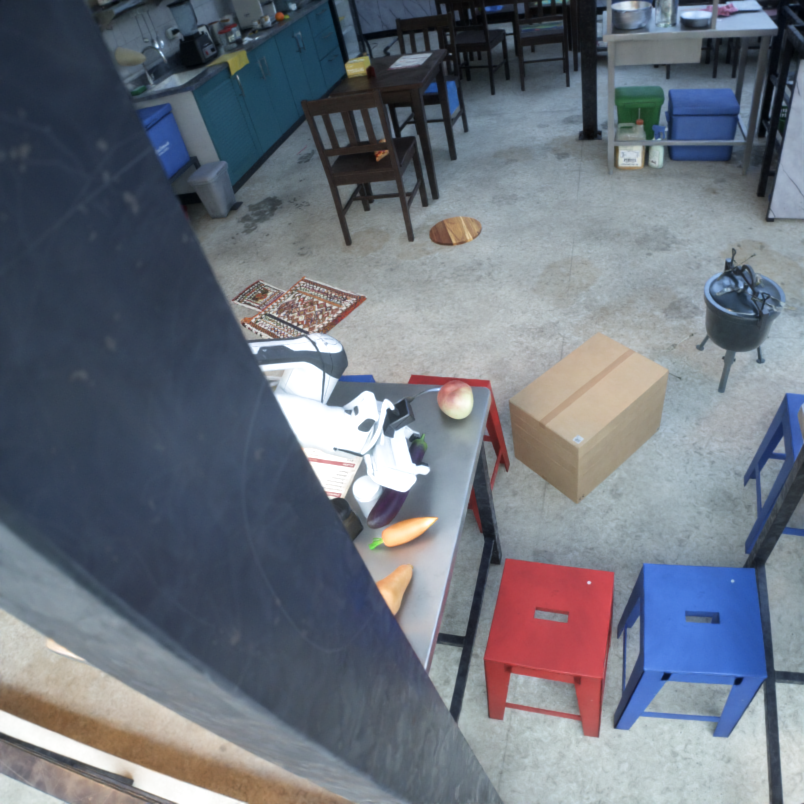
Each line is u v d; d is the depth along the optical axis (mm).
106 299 136
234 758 1587
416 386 1405
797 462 1250
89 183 127
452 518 1141
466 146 4096
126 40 3676
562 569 1348
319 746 268
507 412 2309
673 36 2760
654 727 1460
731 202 3066
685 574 1279
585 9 3249
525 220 3253
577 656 1205
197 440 175
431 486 1202
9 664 1903
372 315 2890
